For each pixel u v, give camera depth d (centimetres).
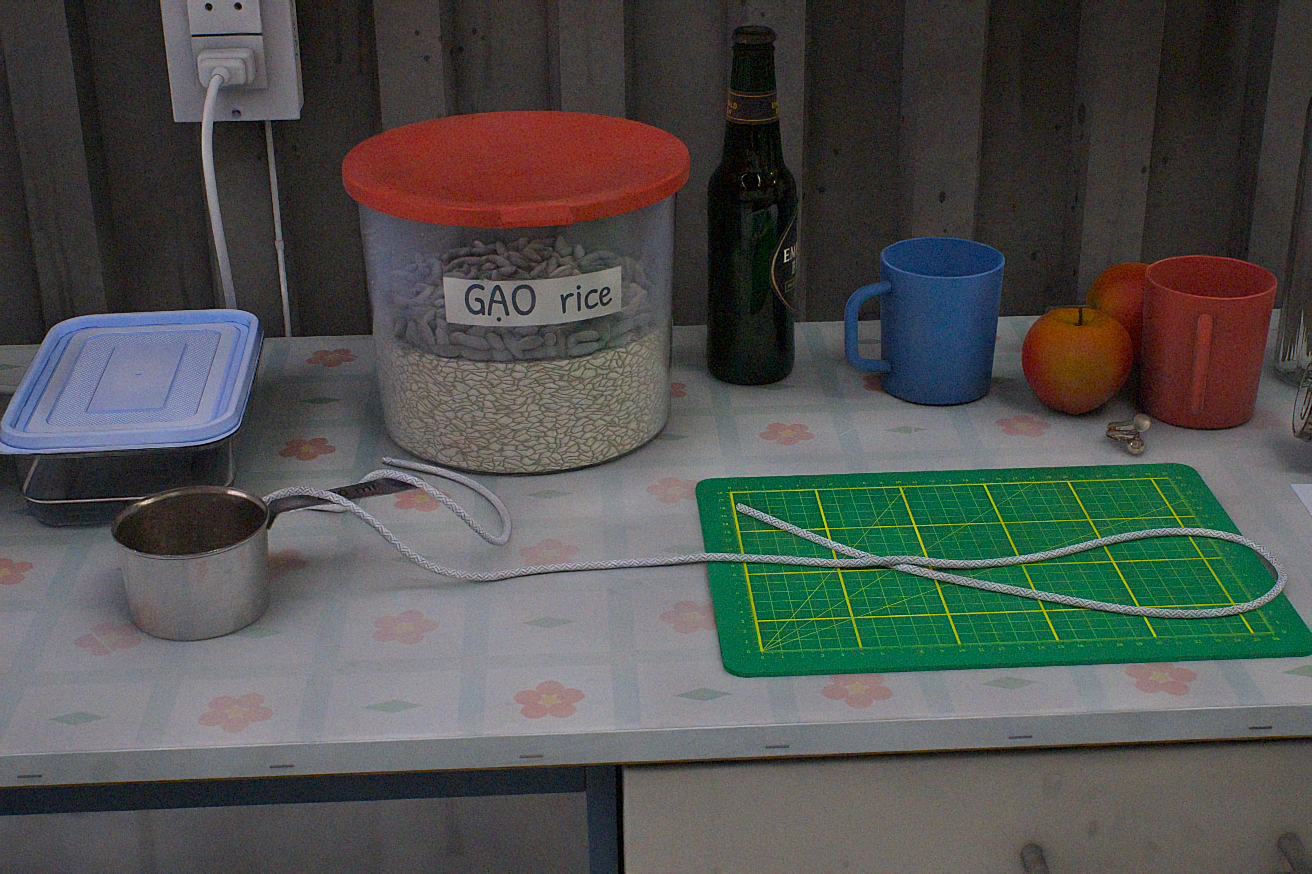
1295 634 97.1
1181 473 114.2
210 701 92.8
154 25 131.6
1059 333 119.6
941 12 132.1
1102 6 132.5
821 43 134.7
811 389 126.9
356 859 158.7
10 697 93.3
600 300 111.3
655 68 134.8
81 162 133.0
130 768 89.7
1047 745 92.2
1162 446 118.4
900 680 94.0
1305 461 116.2
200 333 121.2
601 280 110.8
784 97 133.9
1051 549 105.6
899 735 91.4
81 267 136.2
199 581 96.4
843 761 92.4
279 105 128.4
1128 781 93.8
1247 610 98.9
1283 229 140.2
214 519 103.1
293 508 100.3
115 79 133.0
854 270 141.9
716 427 121.5
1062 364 119.1
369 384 128.4
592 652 96.6
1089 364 118.6
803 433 120.6
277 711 91.9
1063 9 134.7
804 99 134.4
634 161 115.7
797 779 92.6
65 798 92.8
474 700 92.7
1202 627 97.8
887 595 101.1
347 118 135.0
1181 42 136.2
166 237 137.9
